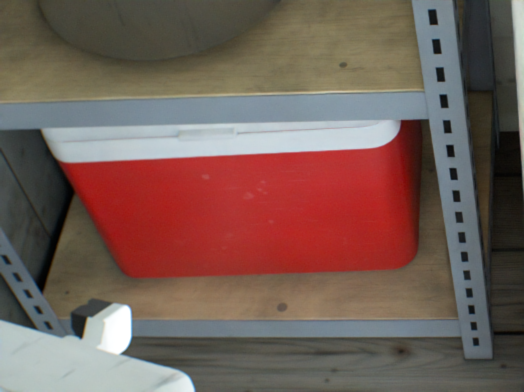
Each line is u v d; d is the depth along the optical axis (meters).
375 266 1.523
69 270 1.561
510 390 1.518
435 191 1.615
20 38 1.250
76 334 0.410
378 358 1.562
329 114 1.187
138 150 1.332
